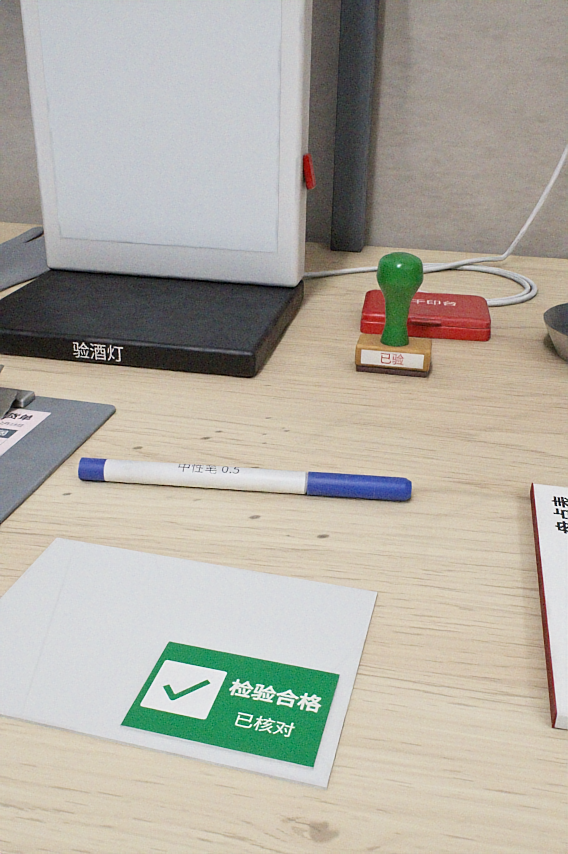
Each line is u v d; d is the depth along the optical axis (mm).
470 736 256
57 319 551
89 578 323
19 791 235
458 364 540
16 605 308
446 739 255
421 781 240
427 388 503
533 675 281
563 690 266
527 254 817
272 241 610
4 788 236
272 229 606
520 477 405
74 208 631
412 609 311
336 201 787
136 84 583
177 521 364
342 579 328
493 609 312
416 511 375
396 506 378
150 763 245
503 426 457
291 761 243
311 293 678
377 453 425
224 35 558
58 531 355
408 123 790
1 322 544
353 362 540
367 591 319
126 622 300
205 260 627
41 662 281
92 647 288
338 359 544
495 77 759
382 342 520
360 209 786
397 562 339
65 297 596
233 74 567
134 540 350
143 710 260
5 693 267
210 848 220
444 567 336
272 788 237
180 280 640
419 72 770
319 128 808
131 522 362
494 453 427
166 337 523
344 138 762
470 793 237
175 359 515
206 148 592
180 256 630
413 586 324
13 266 716
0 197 905
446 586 325
